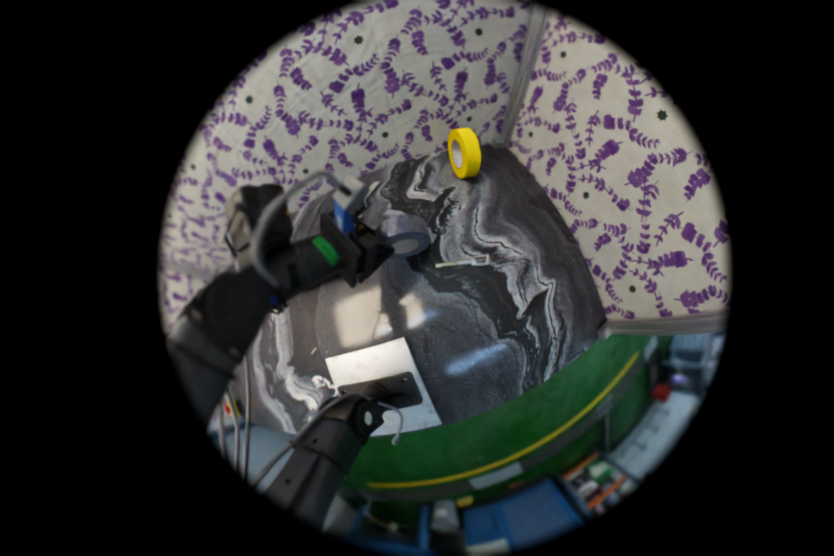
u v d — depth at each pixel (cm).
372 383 25.6
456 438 80.3
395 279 33.5
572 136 22.3
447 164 42.2
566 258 34.9
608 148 16.2
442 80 21.3
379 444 76.7
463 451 76.6
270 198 9.2
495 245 35.5
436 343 30.3
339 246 17.2
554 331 30.6
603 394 81.8
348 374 27.3
